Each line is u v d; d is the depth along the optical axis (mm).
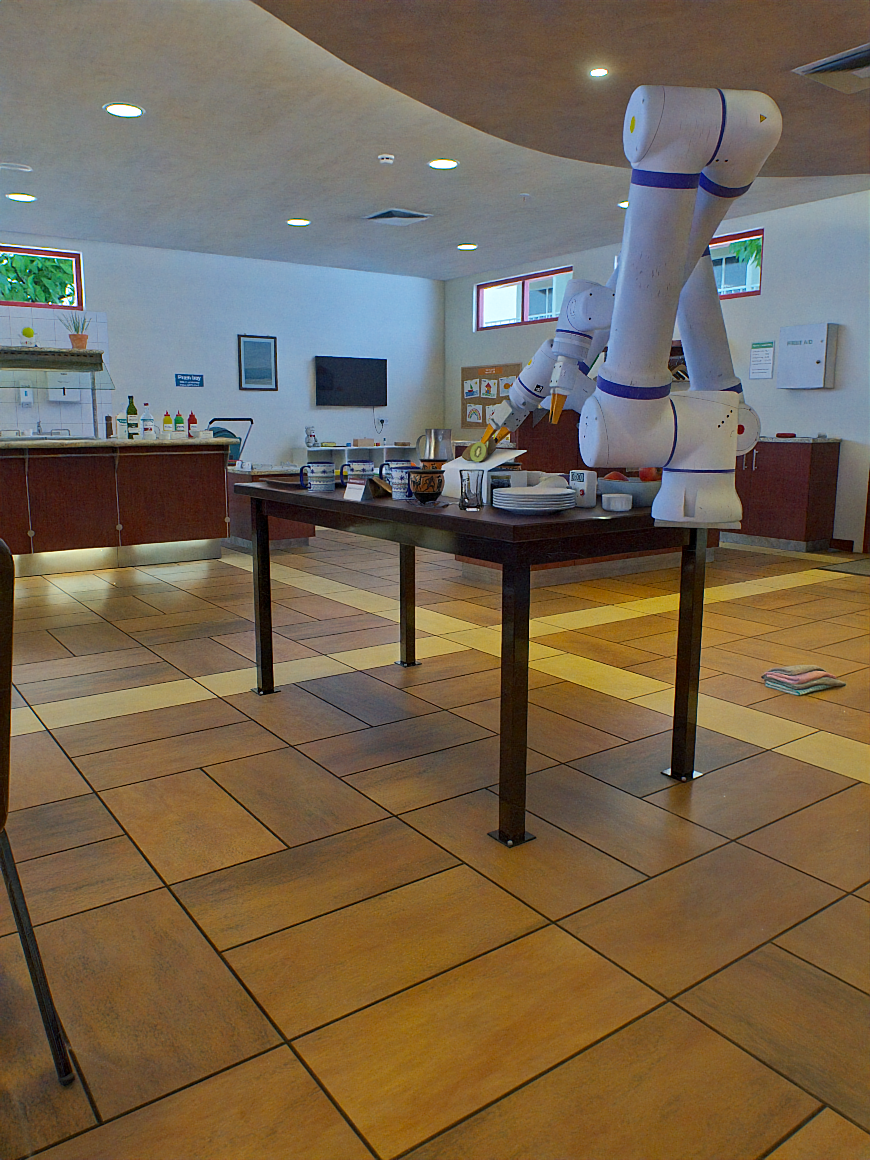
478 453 2550
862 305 6670
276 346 9719
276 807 2335
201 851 2094
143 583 5533
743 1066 1392
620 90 4071
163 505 6147
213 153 5701
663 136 1570
